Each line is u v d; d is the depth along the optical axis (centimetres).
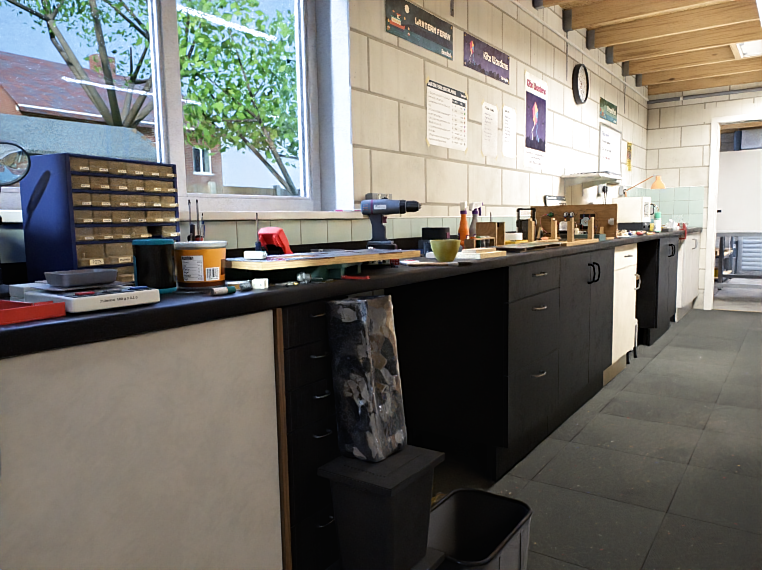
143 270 119.7
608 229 361.1
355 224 242.3
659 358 443.5
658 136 678.1
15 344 82.8
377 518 128.6
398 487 126.0
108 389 96.6
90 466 94.7
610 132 551.0
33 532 88.0
